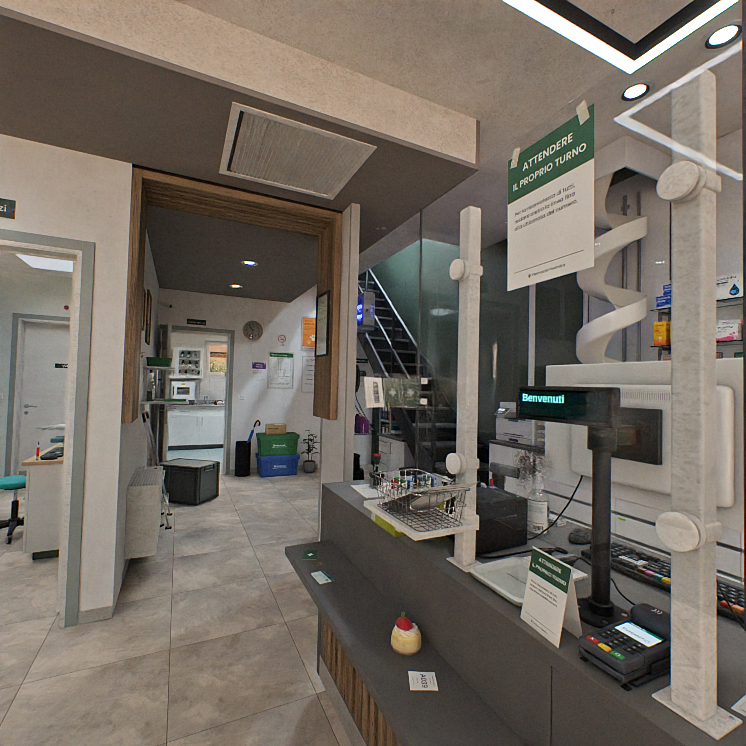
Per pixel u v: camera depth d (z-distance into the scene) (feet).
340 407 9.687
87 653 6.701
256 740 5.150
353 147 7.326
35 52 5.323
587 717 2.151
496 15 5.698
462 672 3.077
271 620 7.759
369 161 7.720
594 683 2.119
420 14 5.711
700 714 1.850
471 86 7.052
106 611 7.671
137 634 7.233
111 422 7.783
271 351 20.953
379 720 4.156
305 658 6.710
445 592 3.303
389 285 22.079
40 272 16.497
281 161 7.790
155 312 16.773
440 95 7.288
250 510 14.391
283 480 18.949
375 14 5.728
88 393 7.630
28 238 7.247
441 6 5.583
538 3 4.820
